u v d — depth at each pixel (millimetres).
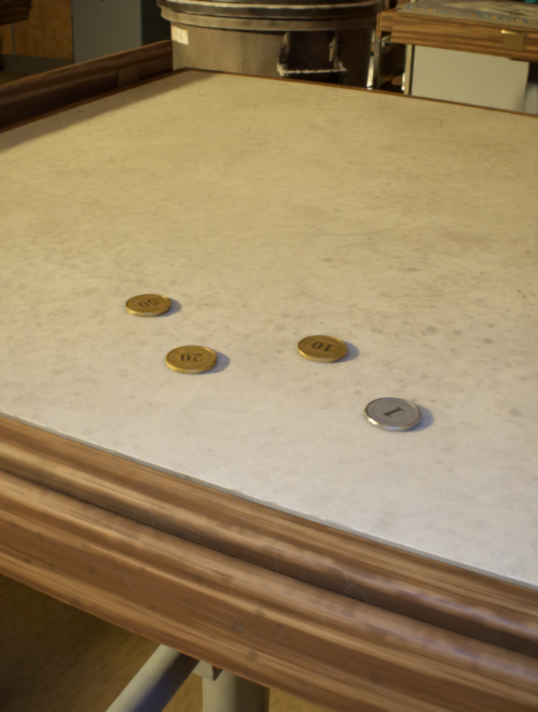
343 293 490
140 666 1194
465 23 1610
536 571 294
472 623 279
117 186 649
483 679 269
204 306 471
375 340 441
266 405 386
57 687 1153
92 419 373
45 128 802
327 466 347
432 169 707
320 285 498
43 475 346
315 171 691
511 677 264
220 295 484
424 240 565
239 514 320
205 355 420
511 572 293
